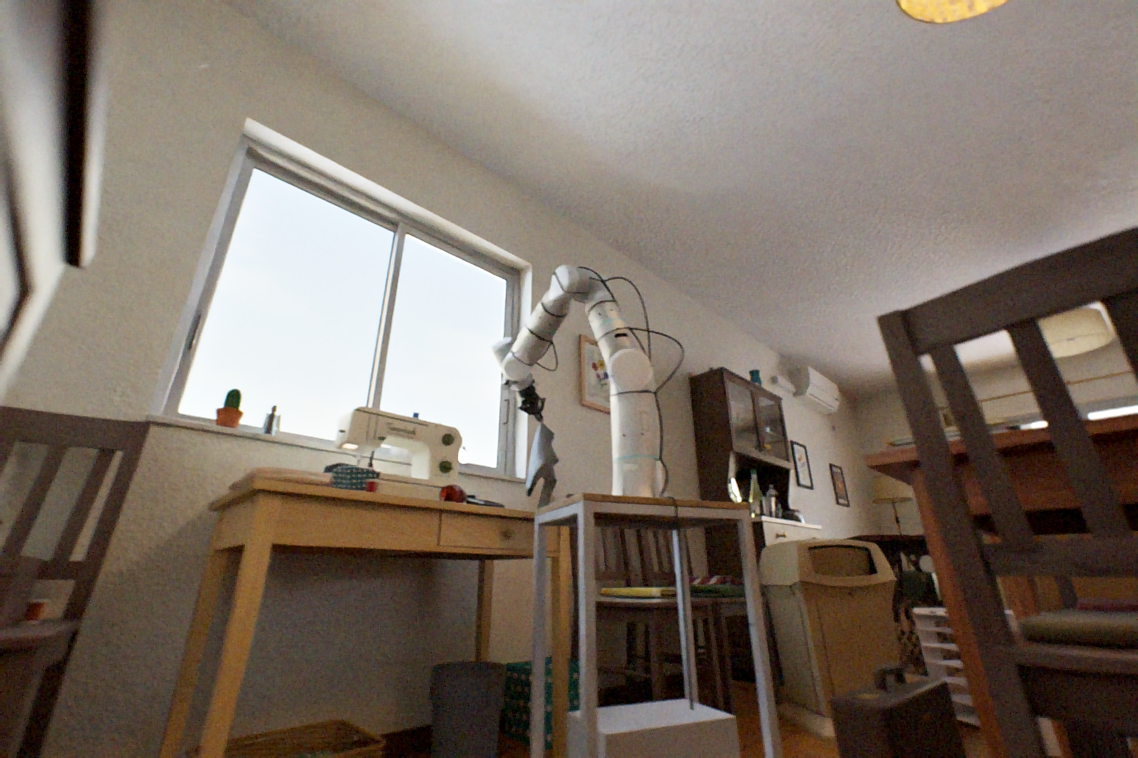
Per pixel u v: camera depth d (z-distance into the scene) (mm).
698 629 2868
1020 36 2049
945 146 2568
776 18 1979
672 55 2121
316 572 1598
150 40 1700
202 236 1640
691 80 2229
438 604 1848
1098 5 1935
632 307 3332
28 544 1191
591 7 1941
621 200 2946
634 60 2142
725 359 4086
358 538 1221
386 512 1288
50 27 237
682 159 2654
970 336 680
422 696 1715
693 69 2180
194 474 1449
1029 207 2993
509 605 2055
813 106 2350
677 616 1974
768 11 1955
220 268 1785
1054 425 609
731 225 3151
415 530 1328
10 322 362
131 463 1249
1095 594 2062
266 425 1633
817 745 1696
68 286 1372
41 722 1024
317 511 1174
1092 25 2007
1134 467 733
